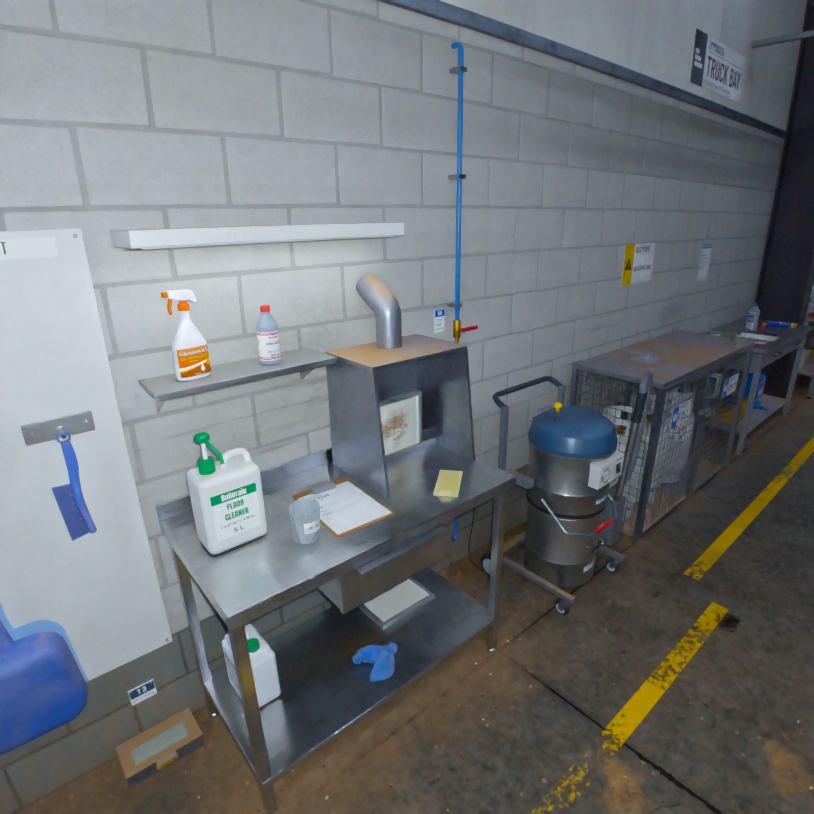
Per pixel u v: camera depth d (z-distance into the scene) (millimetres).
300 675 1953
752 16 3647
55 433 1434
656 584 2702
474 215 2314
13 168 1238
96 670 1693
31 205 1282
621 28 2664
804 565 2807
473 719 1982
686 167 3522
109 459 1559
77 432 1472
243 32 1500
